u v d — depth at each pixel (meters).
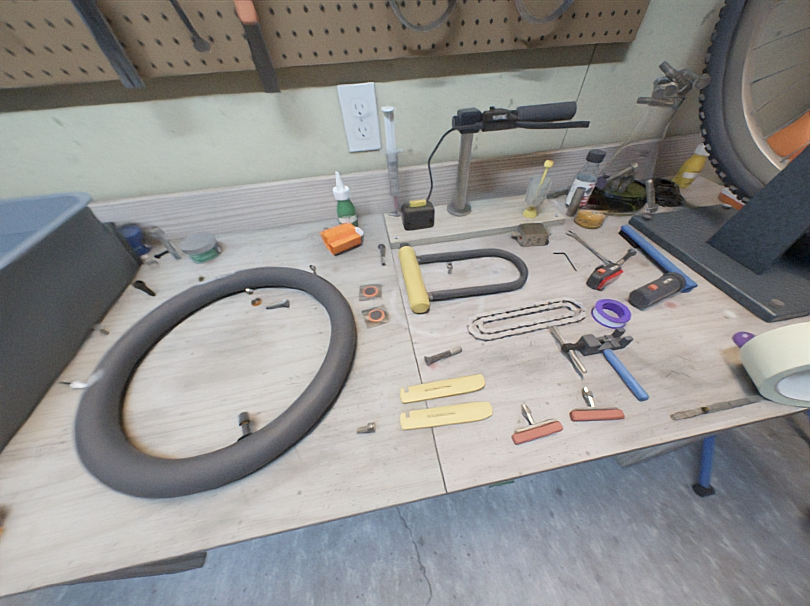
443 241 0.589
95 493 0.298
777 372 0.302
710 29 0.546
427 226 0.589
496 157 0.646
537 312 0.447
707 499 0.983
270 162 0.576
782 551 0.885
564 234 0.593
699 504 0.974
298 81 0.491
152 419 0.351
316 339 0.428
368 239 0.610
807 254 0.472
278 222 0.654
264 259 0.575
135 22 0.393
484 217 0.620
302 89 0.500
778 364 0.303
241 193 0.591
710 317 0.427
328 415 0.346
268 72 0.432
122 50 0.389
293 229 0.651
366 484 0.294
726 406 0.328
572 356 0.372
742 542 0.903
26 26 0.379
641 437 0.315
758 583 0.839
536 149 0.659
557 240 0.579
